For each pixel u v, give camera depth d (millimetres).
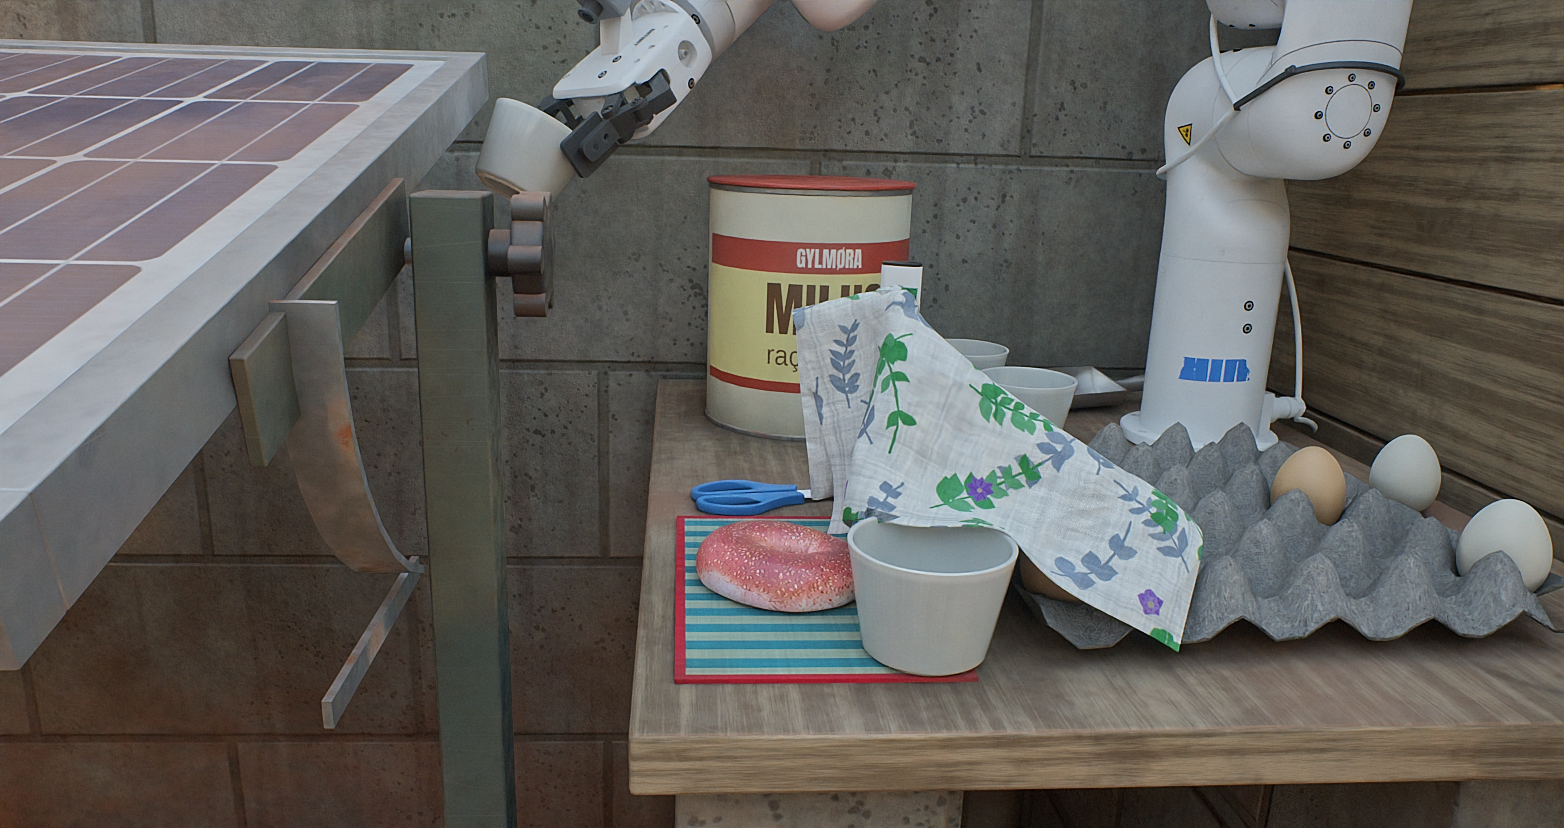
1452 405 784
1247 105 759
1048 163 1048
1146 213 1067
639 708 467
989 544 525
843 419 618
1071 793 1055
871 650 505
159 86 679
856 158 1036
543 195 528
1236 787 742
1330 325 934
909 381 564
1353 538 585
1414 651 537
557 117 1009
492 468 561
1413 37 830
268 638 1130
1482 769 477
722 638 529
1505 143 737
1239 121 769
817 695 482
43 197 458
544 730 1179
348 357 1057
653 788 453
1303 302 975
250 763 1168
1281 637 530
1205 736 463
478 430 553
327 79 719
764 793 459
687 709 468
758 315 857
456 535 567
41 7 956
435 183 1018
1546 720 475
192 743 1158
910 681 496
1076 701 482
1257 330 839
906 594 477
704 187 1034
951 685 494
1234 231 819
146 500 299
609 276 1051
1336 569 584
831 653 517
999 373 898
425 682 1155
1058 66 1024
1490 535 565
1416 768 475
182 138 560
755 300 856
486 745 602
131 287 369
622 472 1105
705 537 658
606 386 1080
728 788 455
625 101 807
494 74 995
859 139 1031
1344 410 913
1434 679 509
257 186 485
